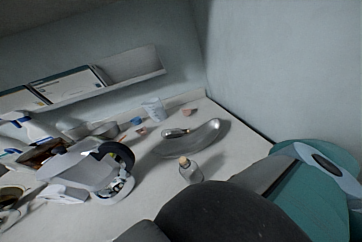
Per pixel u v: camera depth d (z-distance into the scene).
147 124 0.572
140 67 0.536
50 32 0.418
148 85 0.594
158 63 0.541
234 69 0.356
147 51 0.506
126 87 0.578
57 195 0.250
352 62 0.131
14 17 0.331
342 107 0.156
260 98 0.302
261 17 0.207
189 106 0.622
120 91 0.584
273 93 0.255
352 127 0.156
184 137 0.339
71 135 0.655
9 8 0.297
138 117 0.618
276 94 0.249
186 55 0.548
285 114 0.249
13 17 0.330
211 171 0.263
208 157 0.298
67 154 0.207
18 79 0.477
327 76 0.157
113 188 0.246
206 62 0.546
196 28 0.487
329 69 0.152
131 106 0.641
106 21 0.430
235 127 0.371
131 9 0.425
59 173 0.178
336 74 0.148
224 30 0.320
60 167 0.186
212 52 0.445
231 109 0.508
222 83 0.480
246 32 0.253
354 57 0.129
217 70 0.471
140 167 0.334
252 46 0.254
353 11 0.117
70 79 0.456
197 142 0.352
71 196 0.259
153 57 0.523
